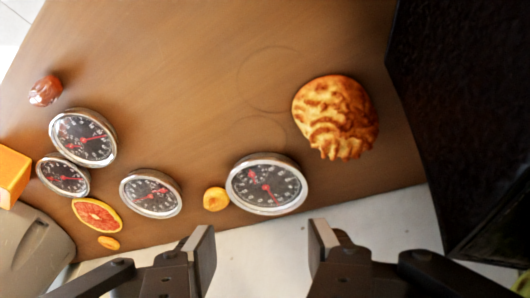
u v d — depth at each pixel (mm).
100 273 105
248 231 328
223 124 233
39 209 512
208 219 350
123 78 235
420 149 96
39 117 317
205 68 198
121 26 196
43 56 245
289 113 196
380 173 193
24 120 330
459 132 68
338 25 132
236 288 300
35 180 435
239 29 164
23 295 515
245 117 218
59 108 294
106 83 246
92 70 240
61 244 542
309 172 230
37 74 265
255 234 317
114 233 478
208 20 167
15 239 500
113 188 377
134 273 108
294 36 150
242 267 308
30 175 428
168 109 244
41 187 446
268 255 288
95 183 383
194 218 360
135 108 258
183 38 186
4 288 490
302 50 155
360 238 212
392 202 199
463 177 66
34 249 514
